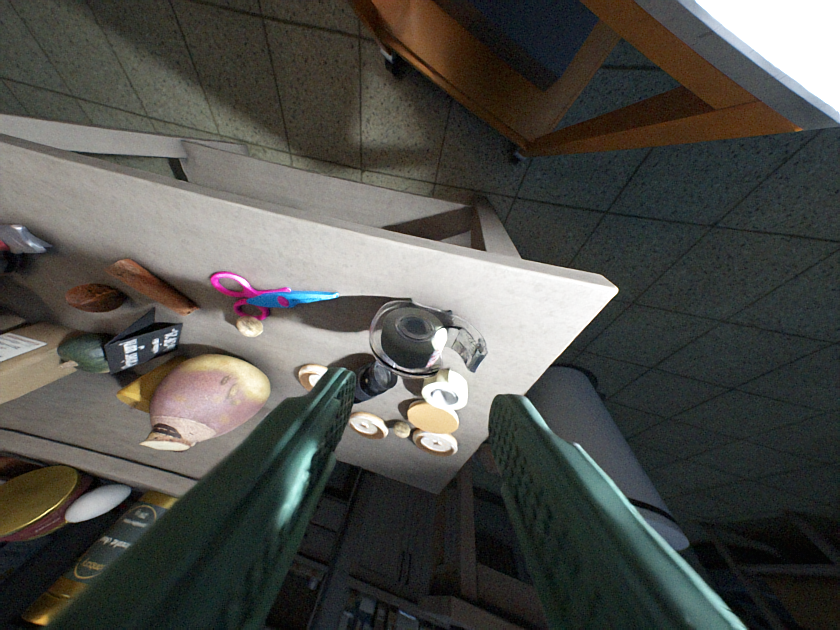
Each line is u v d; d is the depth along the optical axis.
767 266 0.741
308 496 0.061
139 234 0.235
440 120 0.693
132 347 0.298
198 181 0.750
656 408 1.176
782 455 1.168
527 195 0.753
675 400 1.119
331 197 0.674
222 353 0.350
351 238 0.181
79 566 0.316
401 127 0.725
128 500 2.099
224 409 0.277
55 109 0.980
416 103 0.684
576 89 0.460
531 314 0.184
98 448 0.374
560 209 0.757
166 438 0.254
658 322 0.912
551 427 0.964
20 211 0.254
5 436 0.372
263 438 0.053
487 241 0.318
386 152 0.773
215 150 0.677
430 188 0.805
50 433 0.384
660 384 1.084
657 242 0.757
